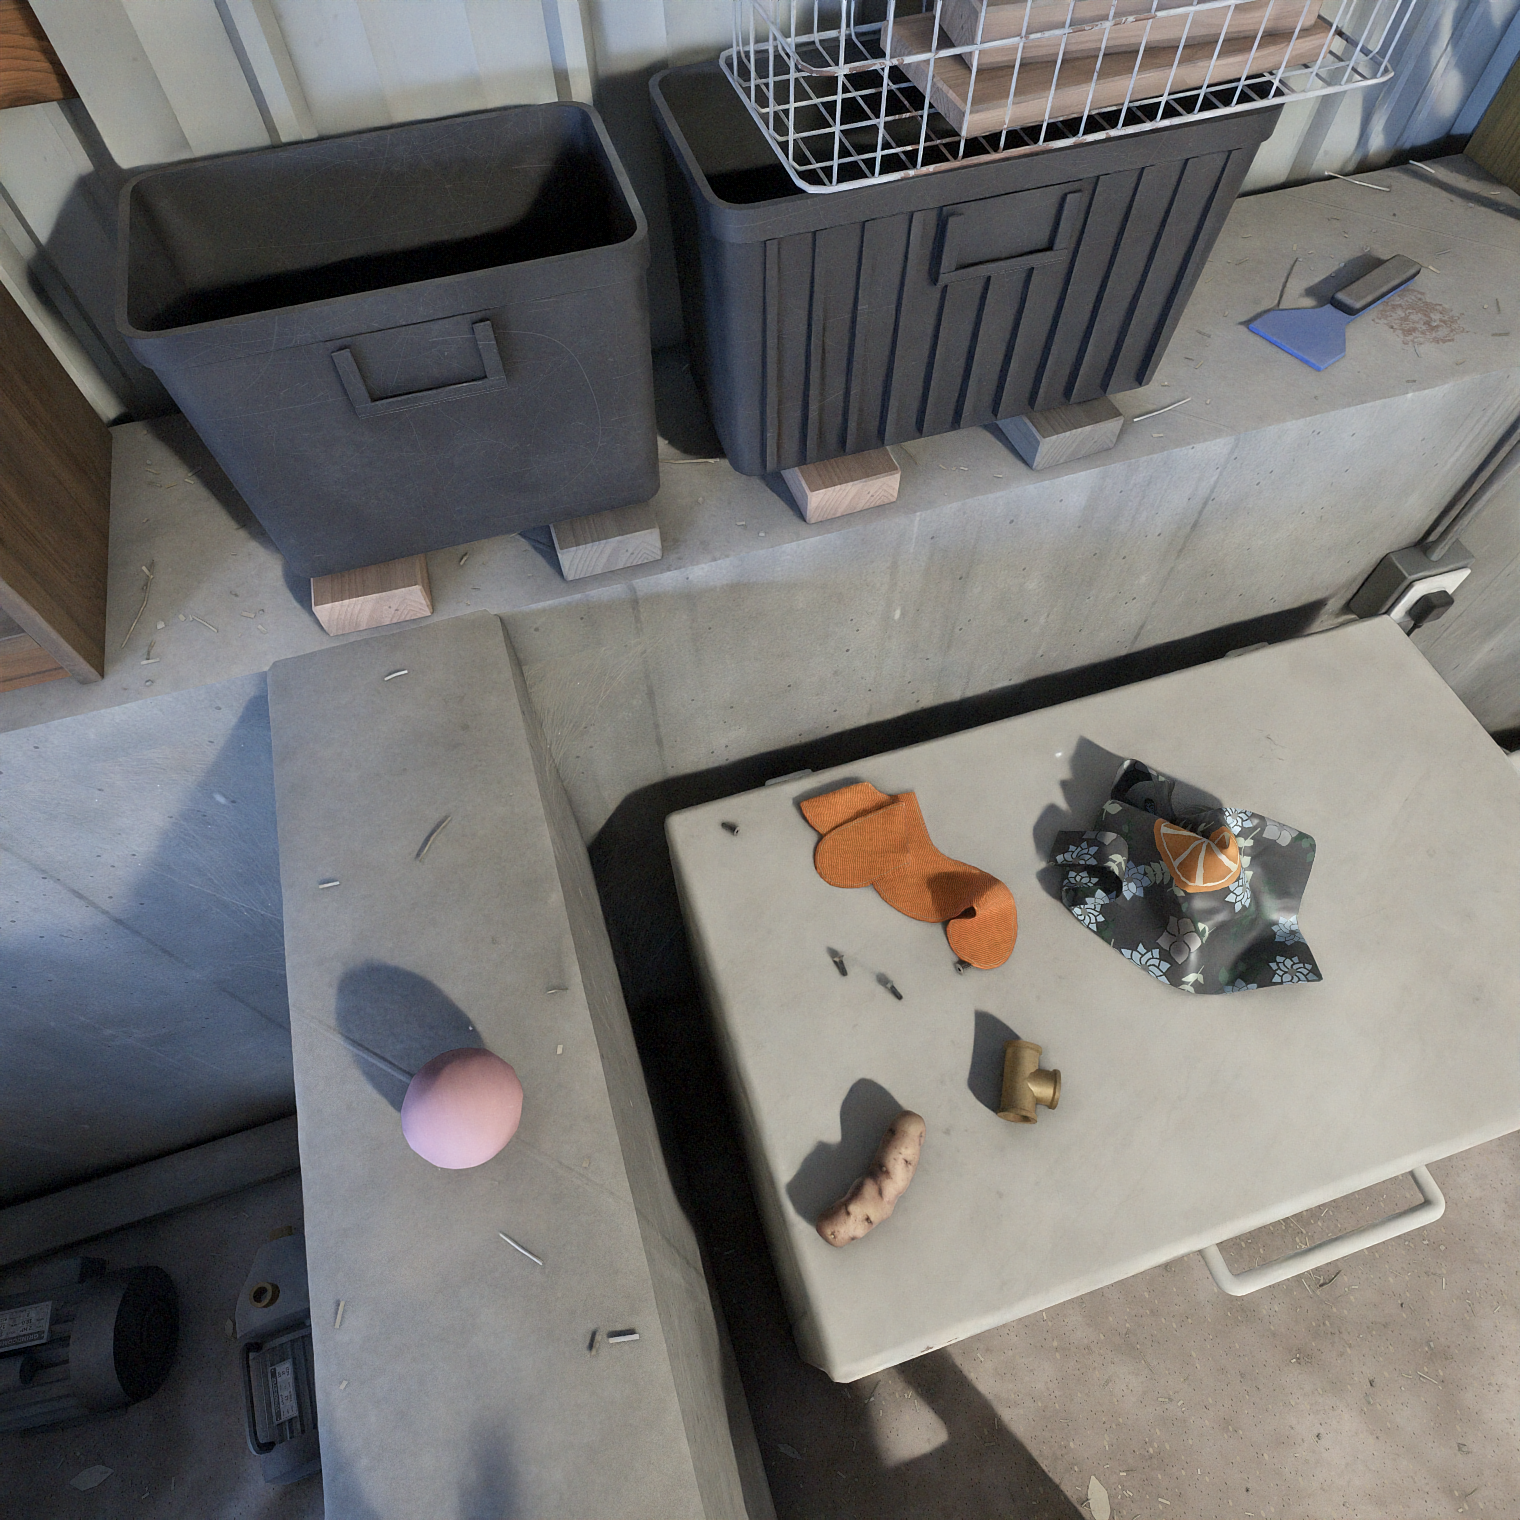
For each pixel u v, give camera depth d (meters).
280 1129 1.688
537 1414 0.547
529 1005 0.666
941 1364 1.534
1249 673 1.168
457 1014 0.663
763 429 0.814
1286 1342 1.545
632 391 0.741
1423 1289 1.580
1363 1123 0.905
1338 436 0.999
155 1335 1.472
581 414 0.745
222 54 0.718
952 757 1.112
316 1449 1.381
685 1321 0.730
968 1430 1.490
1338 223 1.123
